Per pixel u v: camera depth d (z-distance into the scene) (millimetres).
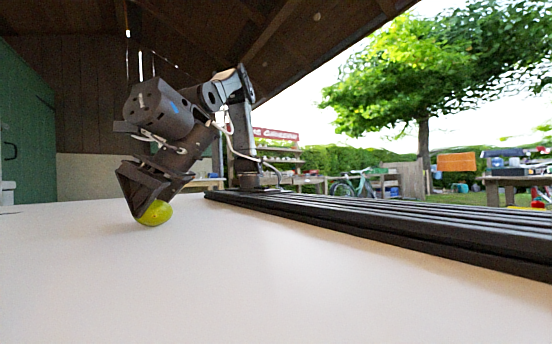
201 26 1592
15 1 1324
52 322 92
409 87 4407
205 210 417
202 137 256
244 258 160
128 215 382
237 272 136
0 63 949
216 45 1733
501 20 3225
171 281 127
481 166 5624
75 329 87
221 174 2367
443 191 5542
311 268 139
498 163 5058
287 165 3461
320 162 3775
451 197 4319
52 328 88
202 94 259
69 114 1634
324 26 1294
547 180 1393
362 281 120
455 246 145
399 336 79
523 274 118
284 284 119
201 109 256
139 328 87
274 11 1163
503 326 82
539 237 114
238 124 484
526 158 5050
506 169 1534
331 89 4725
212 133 267
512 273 122
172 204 539
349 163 4253
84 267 151
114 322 91
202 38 1707
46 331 87
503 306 94
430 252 156
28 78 1180
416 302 99
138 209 253
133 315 95
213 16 1473
